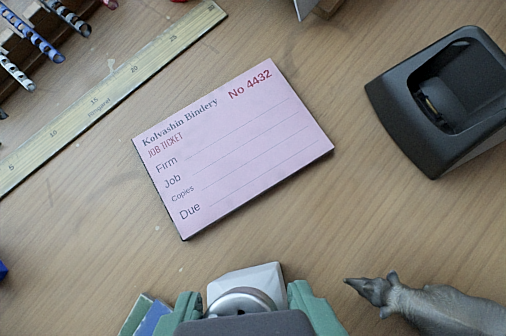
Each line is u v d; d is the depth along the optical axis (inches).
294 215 9.40
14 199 10.43
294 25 11.04
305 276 8.94
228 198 9.36
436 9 10.65
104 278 9.48
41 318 9.37
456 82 8.41
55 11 10.57
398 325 8.40
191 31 11.26
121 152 10.47
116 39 11.65
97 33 11.80
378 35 10.62
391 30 10.62
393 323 8.42
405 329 8.36
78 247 9.80
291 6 11.25
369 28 10.72
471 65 7.96
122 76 11.08
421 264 8.72
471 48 7.83
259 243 9.29
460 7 10.58
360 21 10.82
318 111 10.15
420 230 8.94
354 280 7.83
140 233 9.72
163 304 8.59
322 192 9.49
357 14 10.90
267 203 9.57
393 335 8.35
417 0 10.81
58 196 10.30
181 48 11.12
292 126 9.73
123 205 10.00
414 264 8.74
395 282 6.98
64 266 9.69
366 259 8.89
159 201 9.92
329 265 8.95
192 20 11.38
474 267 8.57
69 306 9.37
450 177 9.23
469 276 8.53
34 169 10.51
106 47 11.60
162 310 8.55
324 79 10.41
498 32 10.22
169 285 9.24
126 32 11.68
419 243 8.86
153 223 9.76
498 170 9.14
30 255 9.89
